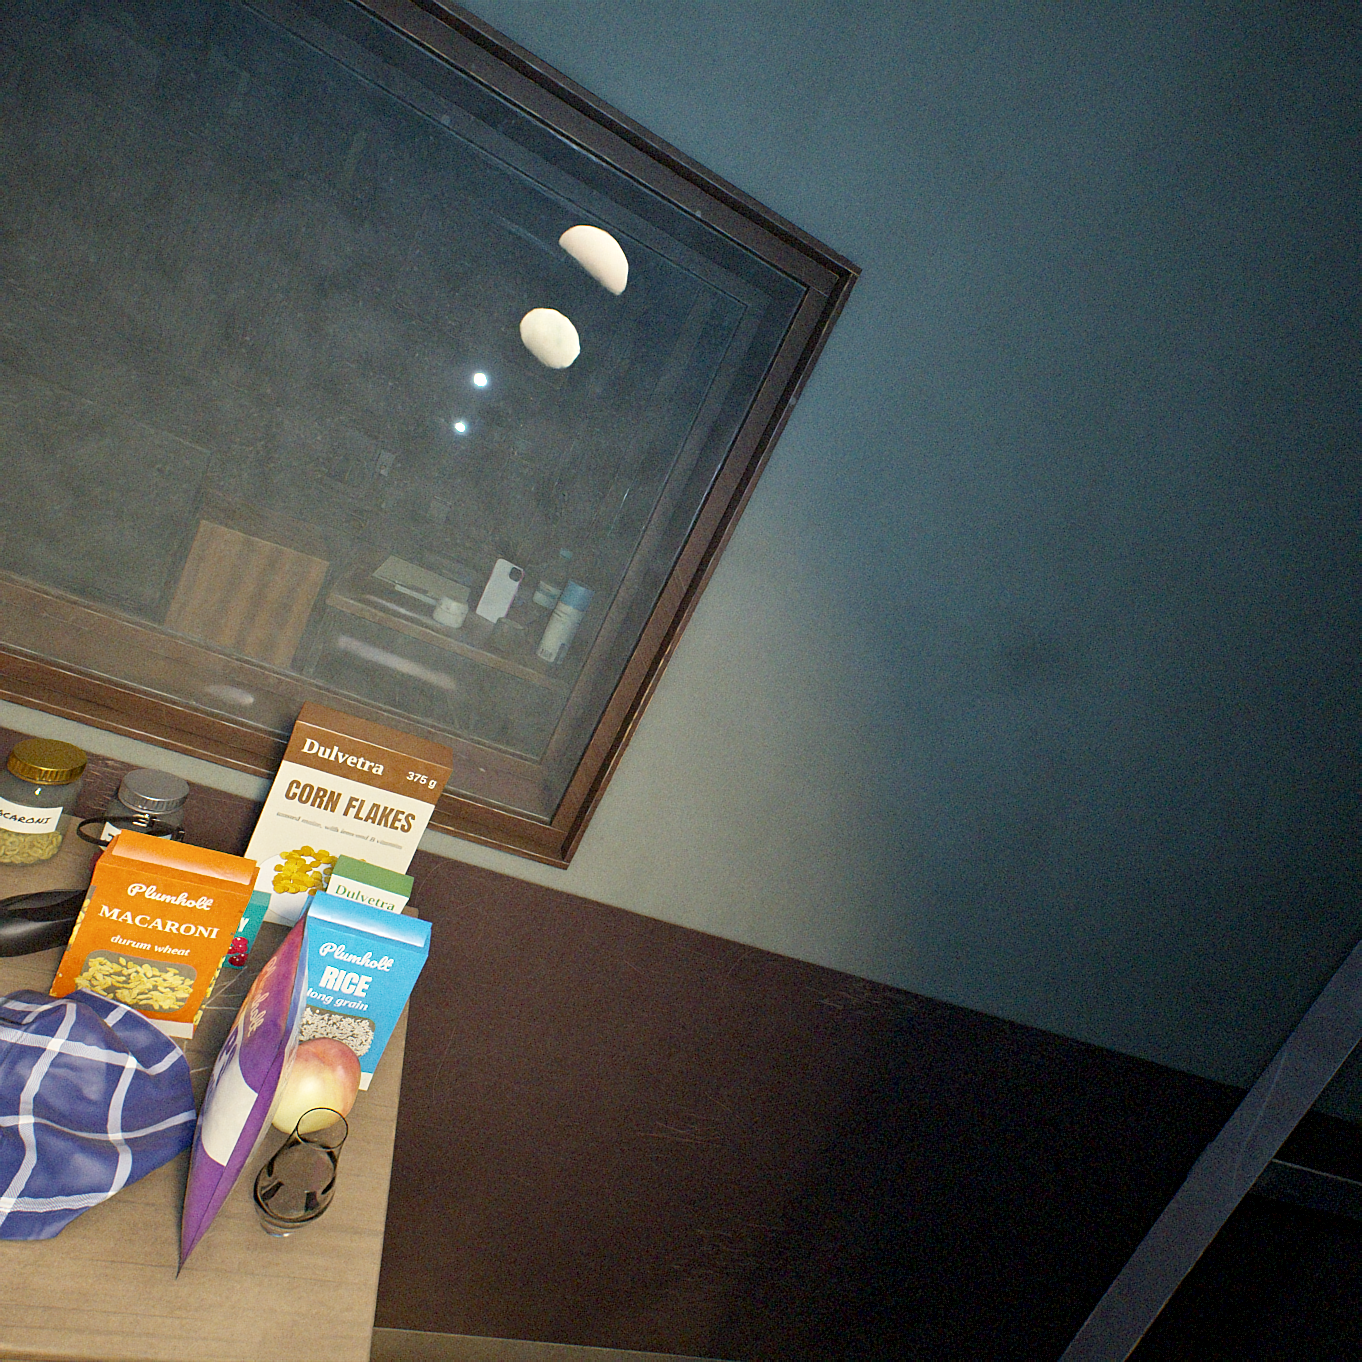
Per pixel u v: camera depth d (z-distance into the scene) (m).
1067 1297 1.855
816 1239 1.614
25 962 0.817
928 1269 1.718
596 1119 1.398
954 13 1.001
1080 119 1.073
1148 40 1.062
